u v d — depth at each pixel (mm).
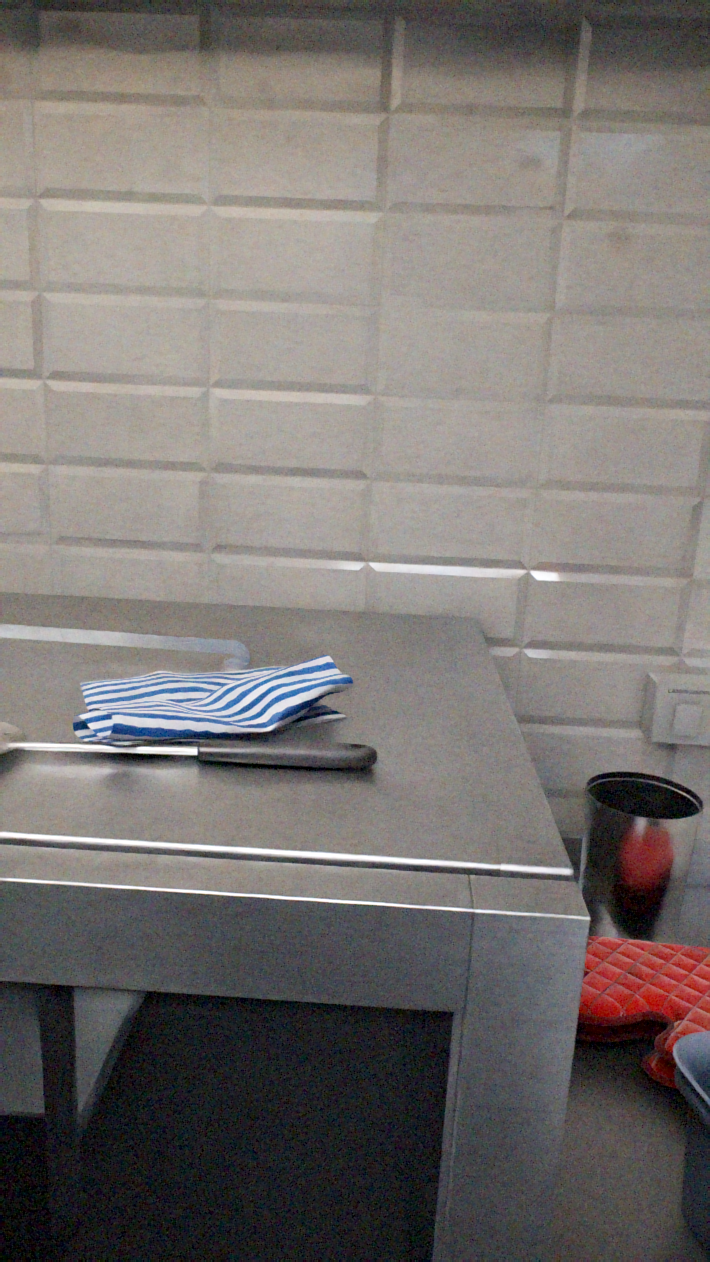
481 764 621
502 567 1074
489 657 898
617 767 1132
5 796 537
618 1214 658
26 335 1032
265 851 487
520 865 484
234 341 1022
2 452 1067
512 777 601
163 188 985
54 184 989
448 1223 495
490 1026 461
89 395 1045
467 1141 480
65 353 1035
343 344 1018
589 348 1006
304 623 1004
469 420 1032
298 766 596
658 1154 713
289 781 578
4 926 460
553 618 1087
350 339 1016
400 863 484
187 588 1099
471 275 993
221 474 1062
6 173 989
